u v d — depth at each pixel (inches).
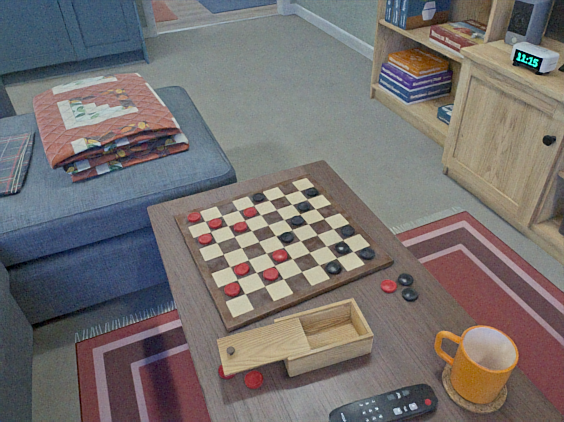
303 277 35.86
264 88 107.50
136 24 115.85
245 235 39.99
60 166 46.47
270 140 88.36
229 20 151.37
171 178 48.88
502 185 64.90
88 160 49.01
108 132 48.66
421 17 84.15
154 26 139.03
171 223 42.39
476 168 68.90
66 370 50.41
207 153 52.57
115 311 56.72
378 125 91.51
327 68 115.73
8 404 37.61
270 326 30.48
